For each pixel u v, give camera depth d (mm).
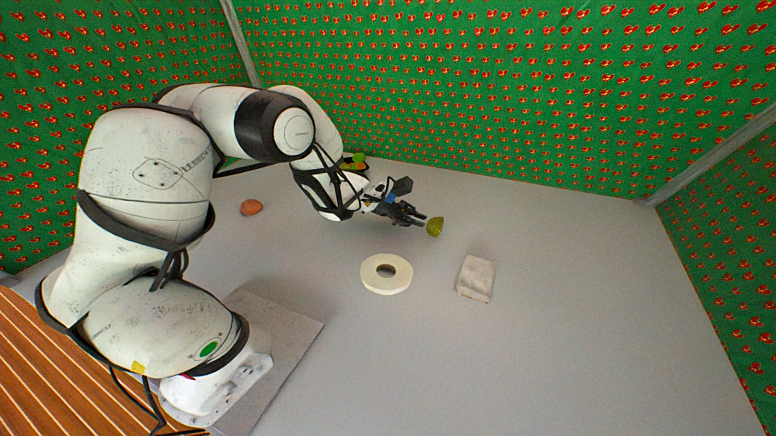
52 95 697
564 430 446
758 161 634
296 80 1125
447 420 462
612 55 677
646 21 611
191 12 898
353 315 627
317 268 745
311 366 540
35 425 1054
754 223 585
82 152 792
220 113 274
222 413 468
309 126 306
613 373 512
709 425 445
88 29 708
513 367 526
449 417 466
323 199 565
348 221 906
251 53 1110
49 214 781
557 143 899
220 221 930
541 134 897
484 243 801
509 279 694
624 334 570
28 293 710
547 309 622
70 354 1274
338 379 519
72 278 274
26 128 680
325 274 727
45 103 692
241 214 958
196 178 270
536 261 739
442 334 584
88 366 1227
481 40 762
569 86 763
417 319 613
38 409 1097
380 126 1136
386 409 478
